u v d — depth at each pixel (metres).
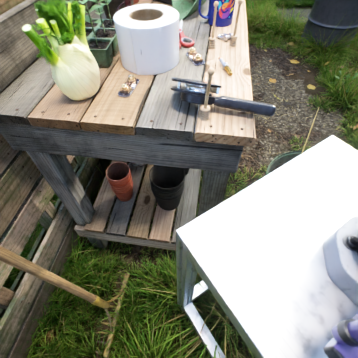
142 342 0.921
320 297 0.374
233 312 0.363
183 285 0.643
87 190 1.191
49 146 0.575
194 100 0.456
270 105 0.457
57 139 0.551
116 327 0.906
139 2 0.926
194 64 0.616
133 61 0.572
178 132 0.468
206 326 0.829
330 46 2.149
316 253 0.416
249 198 0.488
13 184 0.709
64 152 0.585
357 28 2.195
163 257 1.123
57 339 0.911
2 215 0.682
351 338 0.243
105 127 0.488
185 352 0.874
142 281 1.007
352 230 0.393
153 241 0.927
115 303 0.964
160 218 0.957
